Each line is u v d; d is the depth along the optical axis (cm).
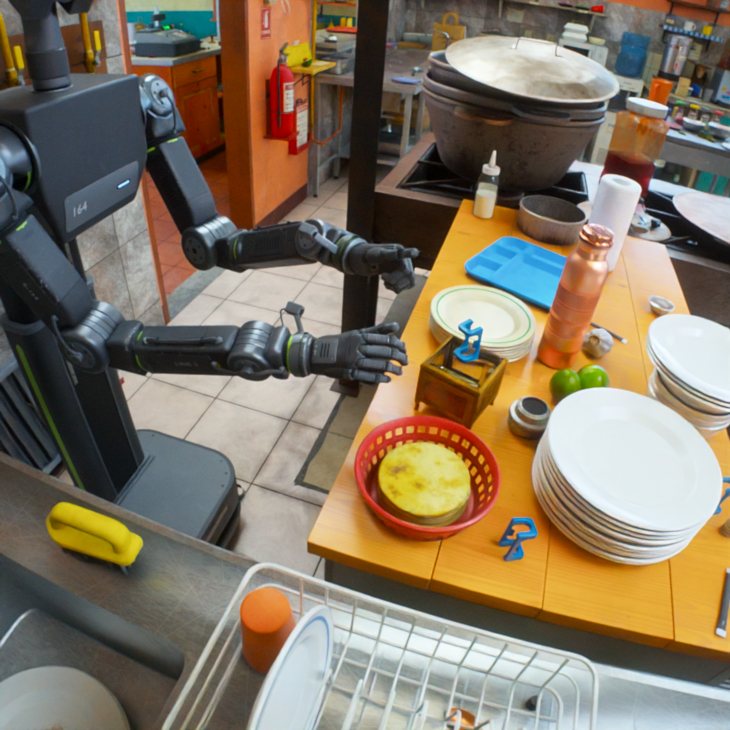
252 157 283.3
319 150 356.6
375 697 49.3
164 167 95.2
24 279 70.0
